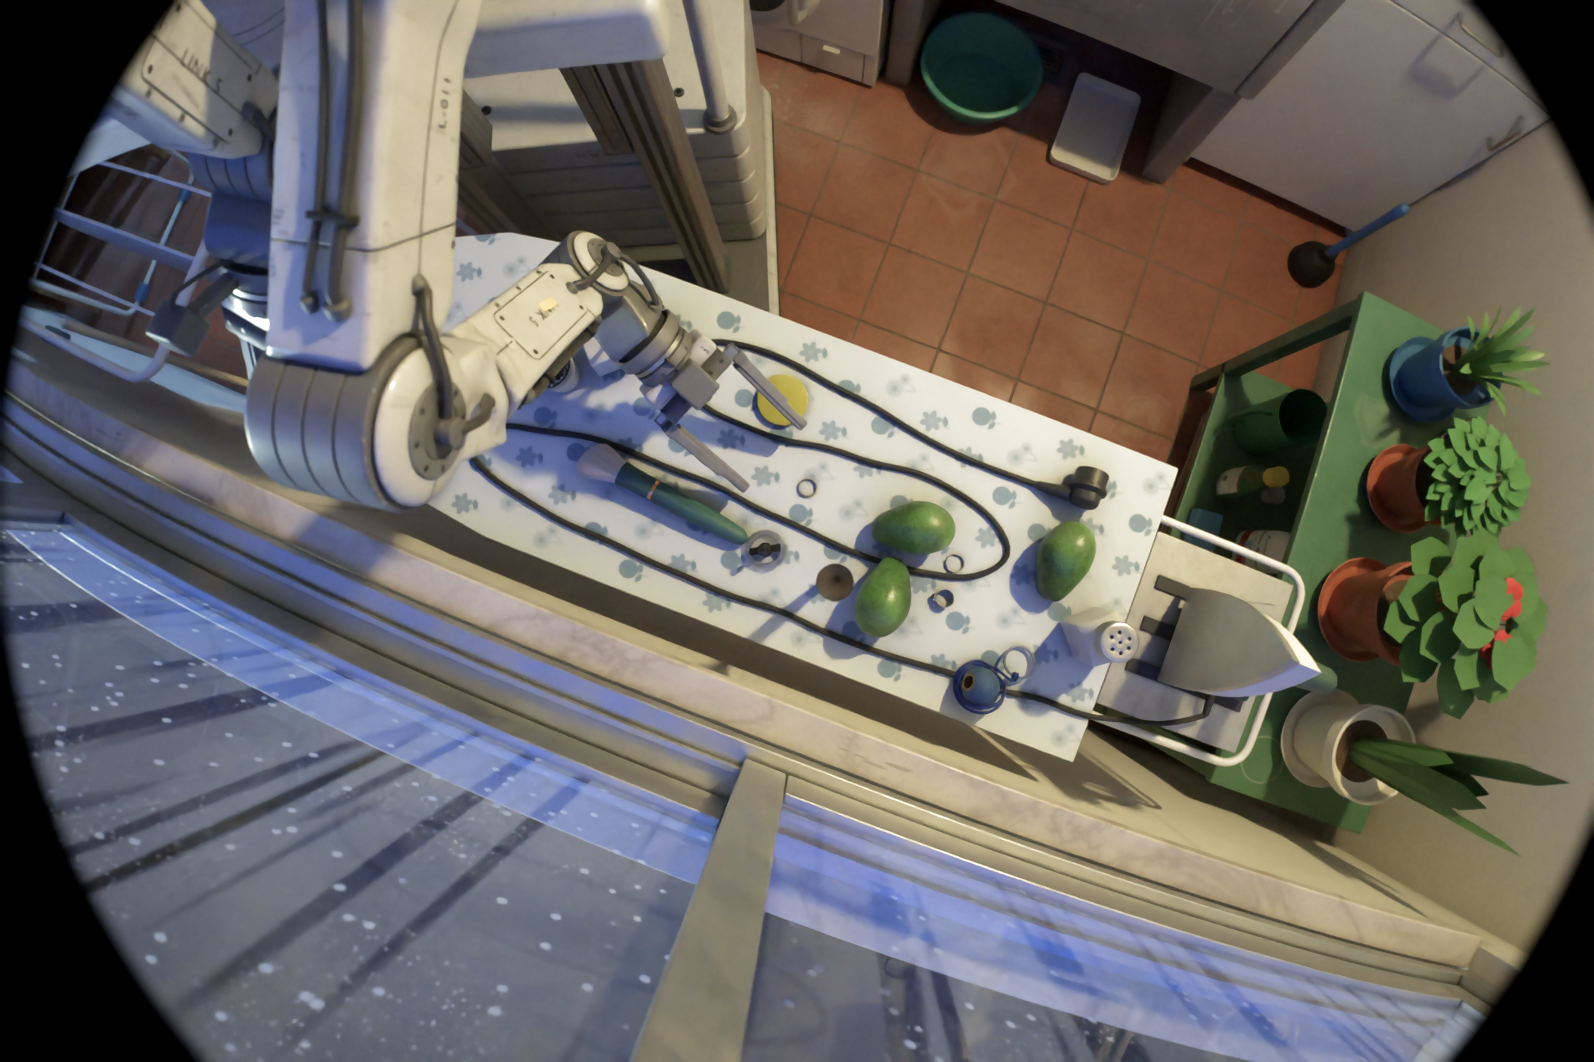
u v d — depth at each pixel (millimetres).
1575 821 693
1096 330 1682
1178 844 687
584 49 400
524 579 854
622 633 770
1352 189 1507
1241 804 1226
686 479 783
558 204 1264
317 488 342
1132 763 1264
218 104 305
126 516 671
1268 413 1358
